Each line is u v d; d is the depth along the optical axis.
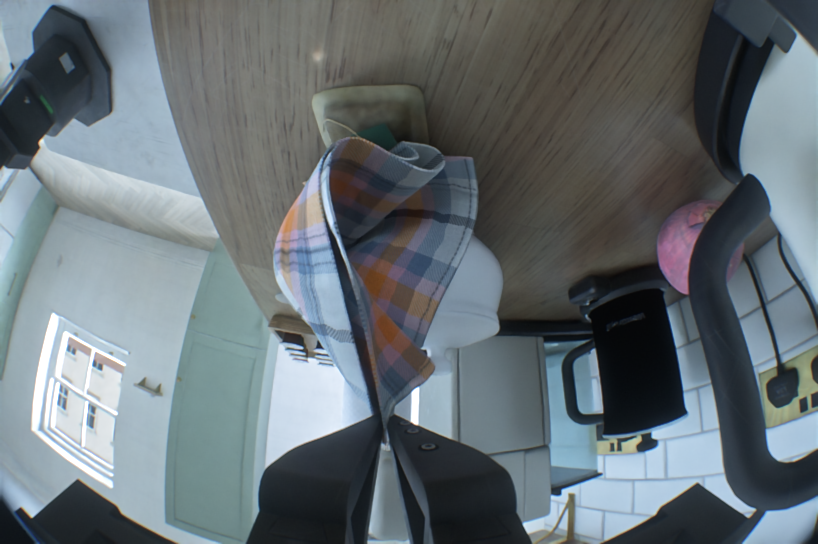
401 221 0.185
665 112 0.124
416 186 0.145
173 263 2.076
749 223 0.090
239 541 0.846
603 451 0.417
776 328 0.195
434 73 0.121
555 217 0.200
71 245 1.683
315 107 0.132
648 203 0.185
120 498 0.761
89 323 1.453
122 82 0.255
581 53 0.107
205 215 1.810
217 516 0.910
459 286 0.163
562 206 0.190
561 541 0.342
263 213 0.202
